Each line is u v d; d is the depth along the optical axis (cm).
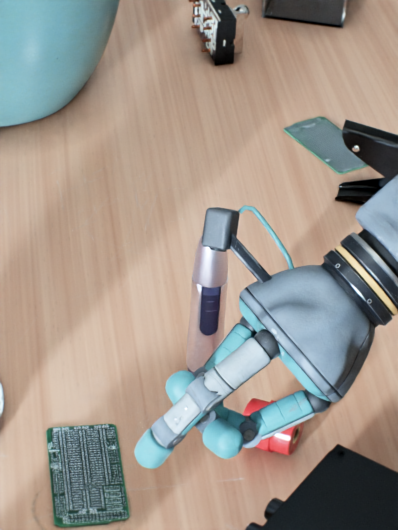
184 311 118.6
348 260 88.2
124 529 98.1
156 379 111.3
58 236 126.6
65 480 101.3
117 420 107.1
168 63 154.6
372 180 134.4
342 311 87.0
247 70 154.2
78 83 141.0
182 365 112.8
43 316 117.1
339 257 88.6
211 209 88.4
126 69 153.0
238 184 135.2
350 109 148.3
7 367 111.5
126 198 132.2
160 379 111.3
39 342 114.3
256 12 166.2
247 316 88.8
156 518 99.1
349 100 149.9
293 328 85.9
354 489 91.7
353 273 87.6
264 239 127.9
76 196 132.1
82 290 120.2
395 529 89.0
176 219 129.8
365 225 89.3
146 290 120.7
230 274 123.2
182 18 163.9
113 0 137.7
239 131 143.4
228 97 149.1
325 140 142.5
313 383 86.7
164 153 139.2
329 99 149.8
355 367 89.4
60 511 98.8
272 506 93.5
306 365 86.4
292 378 112.2
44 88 137.0
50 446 104.1
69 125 142.7
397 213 88.6
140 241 126.6
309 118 146.3
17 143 139.3
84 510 99.0
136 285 121.2
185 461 103.9
